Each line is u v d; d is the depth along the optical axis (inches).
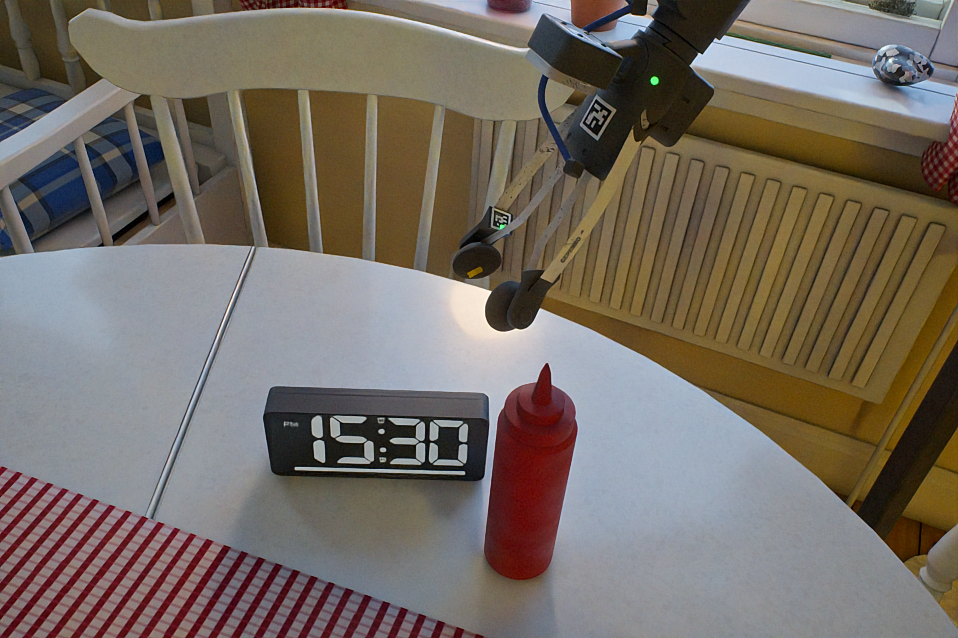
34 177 53.78
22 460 28.43
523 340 34.29
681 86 23.19
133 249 37.21
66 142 48.92
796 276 54.99
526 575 25.88
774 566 27.06
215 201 63.96
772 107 51.15
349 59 41.47
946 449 61.25
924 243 50.23
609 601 25.79
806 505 28.94
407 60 41.25
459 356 33.38
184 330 33.57
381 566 26.23
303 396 27.00
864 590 26.60
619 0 49.79
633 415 31.57
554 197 59.35
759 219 53.68
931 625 25.82
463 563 26.48
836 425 64.00
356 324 34.42
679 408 31.98
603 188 23.44
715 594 26.18
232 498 27.79
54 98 61.51
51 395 30.64
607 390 32.46
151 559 25.85
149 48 40.31
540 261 62.94
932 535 64.43
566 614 25.39
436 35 40.51
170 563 25.79
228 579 25.50
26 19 73.79
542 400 21.96
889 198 49.74
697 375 66.64
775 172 51.66
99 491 27.69
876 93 46.88
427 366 32.86
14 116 58.62
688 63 23.19
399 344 33.69
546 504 23.64
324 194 71.58
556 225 24.92
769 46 50.83
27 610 24.42
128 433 29.55
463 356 33.40
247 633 24.27
